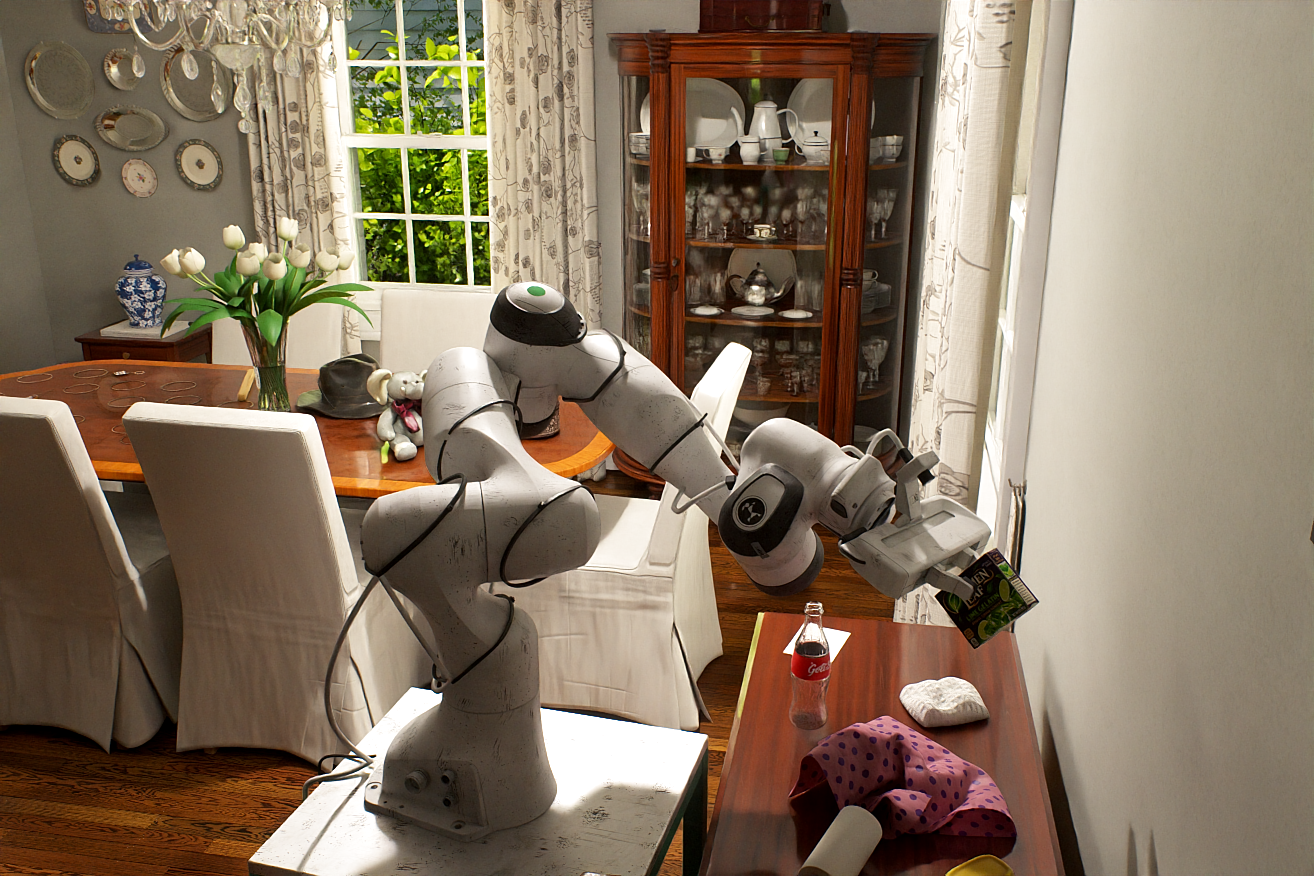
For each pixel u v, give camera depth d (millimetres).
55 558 3009
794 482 1357
